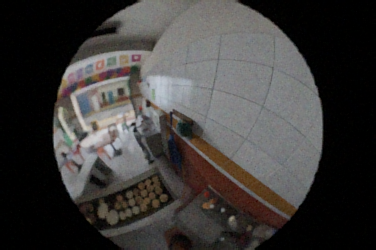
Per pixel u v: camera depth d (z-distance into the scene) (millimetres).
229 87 308
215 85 365
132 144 2141
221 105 385
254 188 285
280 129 156
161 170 1630
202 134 588
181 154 1064
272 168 193
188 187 1352
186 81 526
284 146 140
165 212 409
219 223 306
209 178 698
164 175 1530
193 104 558
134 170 1417
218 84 348
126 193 458
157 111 1124
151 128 1646
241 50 159
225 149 451
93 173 467
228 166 460
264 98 190
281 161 150
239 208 402
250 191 312
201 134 597
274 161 187
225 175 503
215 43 222
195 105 545
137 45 577
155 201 500
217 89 366
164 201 527
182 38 342
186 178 1338
